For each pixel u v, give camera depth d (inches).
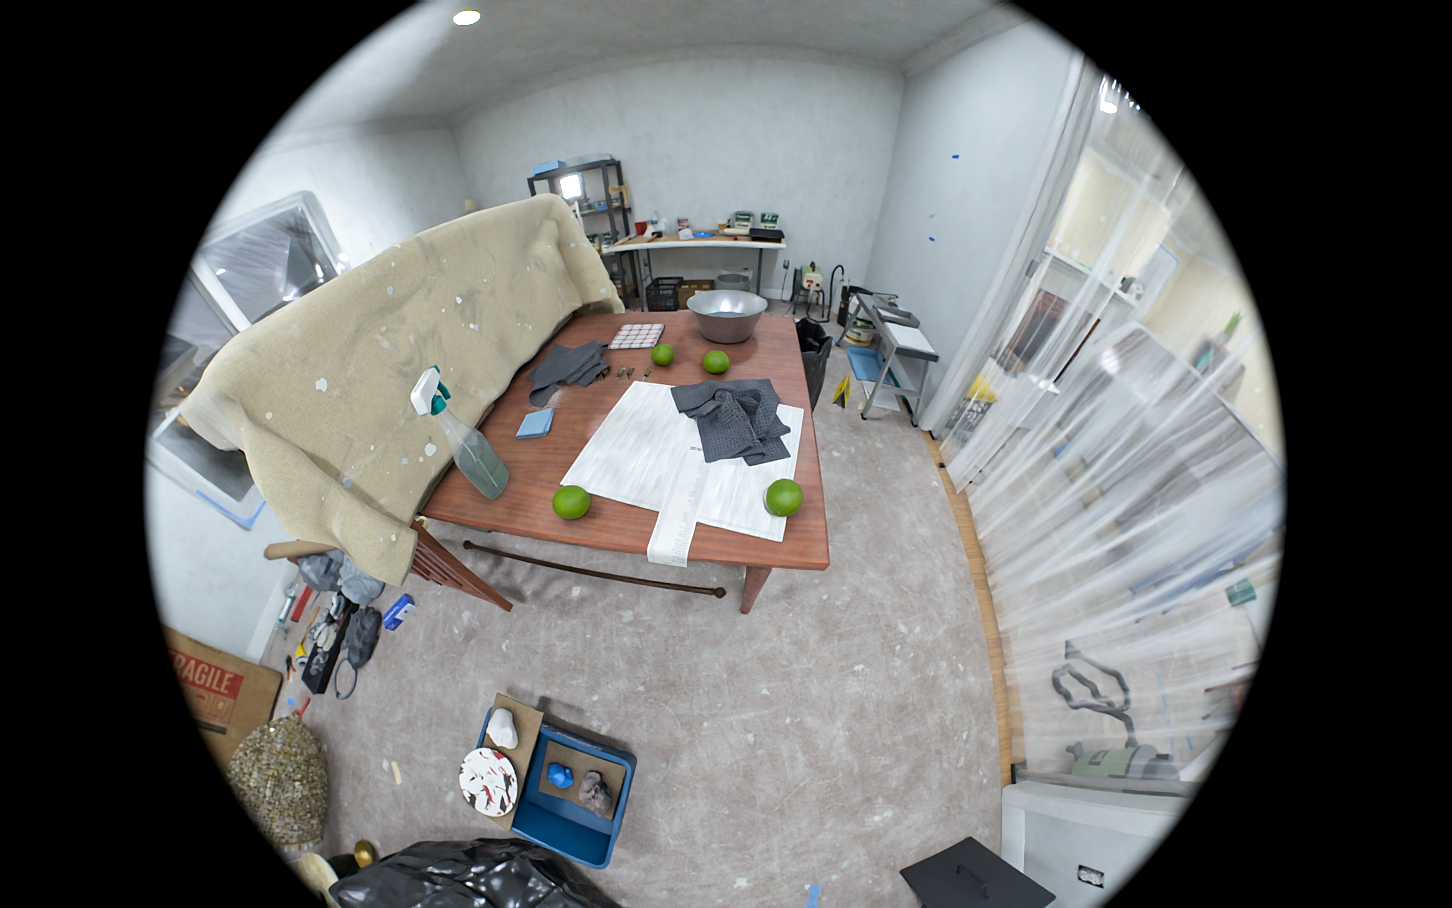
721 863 23.74
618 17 24.64
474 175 71.58
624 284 105.20
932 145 43.43
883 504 56.56
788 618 44.59
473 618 42.93
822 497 22.07
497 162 69.39
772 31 32.58
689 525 20.69
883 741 32.55
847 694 37.23
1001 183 29.12
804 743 33.58
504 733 25.84
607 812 27.39
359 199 38.16
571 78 47.98
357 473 14.38
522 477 23.42
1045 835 14.16
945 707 34.08
